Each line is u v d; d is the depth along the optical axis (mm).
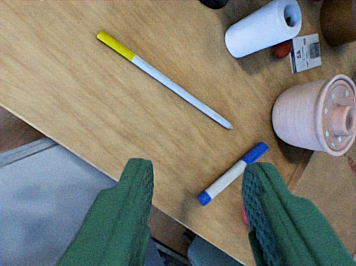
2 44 150
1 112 834
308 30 345
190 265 1360
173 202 232
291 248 51
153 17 207
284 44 281
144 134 210
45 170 326
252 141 292
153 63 210
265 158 309
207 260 1019
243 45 237
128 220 59
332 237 54
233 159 275
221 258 977
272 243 64
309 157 348
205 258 1034
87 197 359
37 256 327
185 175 238
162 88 217
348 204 433
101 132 189
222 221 272
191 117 237
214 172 260
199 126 244
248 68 279
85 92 180
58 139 172
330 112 250
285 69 320
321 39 366
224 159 267
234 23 262
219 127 260
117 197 67
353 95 276
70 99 175
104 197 67
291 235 55
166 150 224
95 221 58
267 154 310
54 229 337
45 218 330
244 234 295
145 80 207
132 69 200
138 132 207
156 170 219
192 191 245
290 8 203
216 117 246
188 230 1341
